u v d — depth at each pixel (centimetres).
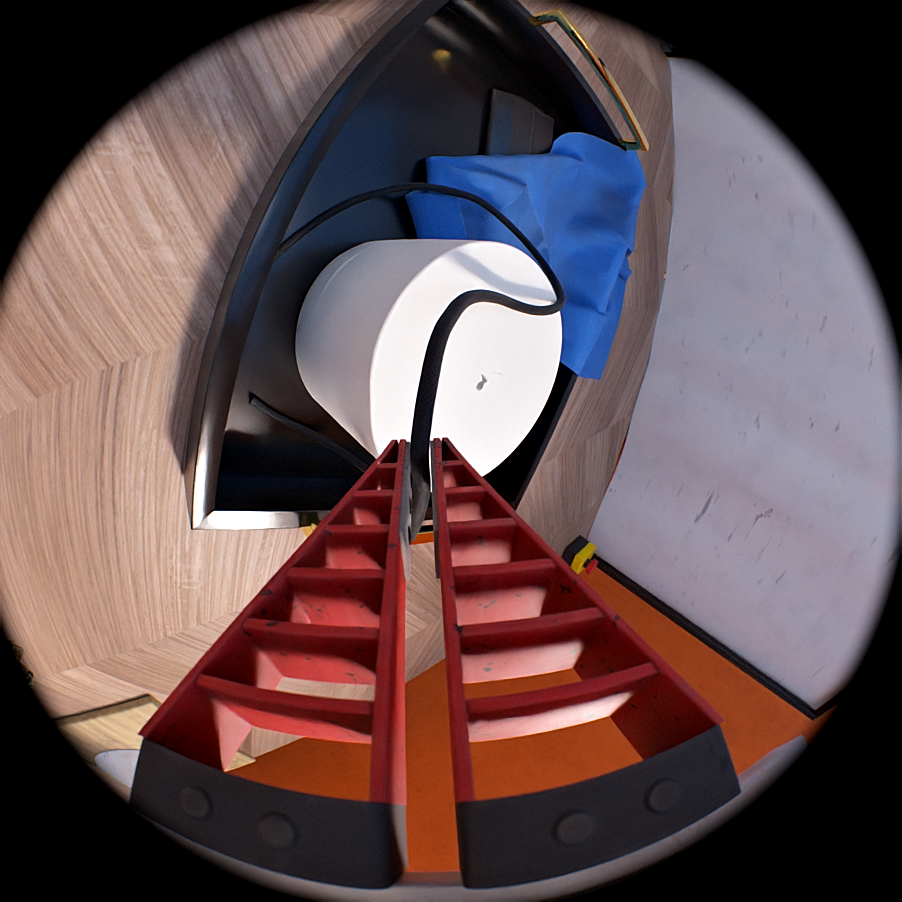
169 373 15.6
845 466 31.3
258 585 26.4
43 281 7.4
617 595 103.0
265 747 39.5
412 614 45.5
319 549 6.4
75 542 13.7
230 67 7.5
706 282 46.6
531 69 15.7
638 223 38.9
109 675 17.4
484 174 18.6
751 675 48.4
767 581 48.3
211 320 16.0
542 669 5.4
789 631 42.2
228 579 24.0
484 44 13.4
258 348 18.2
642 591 74.9
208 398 13.4
